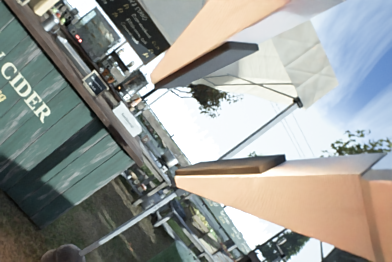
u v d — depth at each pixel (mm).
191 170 72
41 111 1439
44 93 1408
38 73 1371
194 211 4237
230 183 59
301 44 1126
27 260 1415
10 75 1365
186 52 62
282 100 1482
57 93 1420
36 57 1343
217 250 4487
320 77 1179
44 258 1479
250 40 53
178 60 65
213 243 4415
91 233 2315
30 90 1398
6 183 1574
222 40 51
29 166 1543
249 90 1925
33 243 1555
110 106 1849
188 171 73
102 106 1542
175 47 65
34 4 1586
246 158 65
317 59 1150
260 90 1788
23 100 1414
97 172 1573
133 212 3760
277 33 51
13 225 1508
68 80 1393
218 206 4592
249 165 55
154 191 3894
